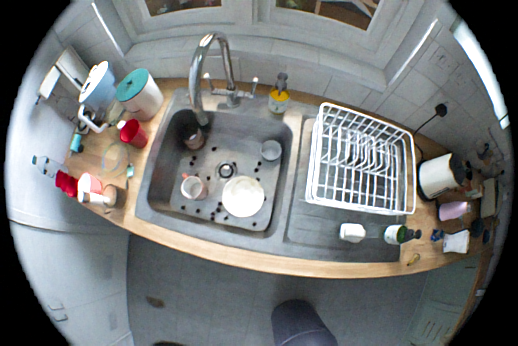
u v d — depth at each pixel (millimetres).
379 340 1106
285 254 541
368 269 527
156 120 647
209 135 815
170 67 628
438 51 241
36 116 313
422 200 578
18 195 217
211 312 1257
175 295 1282
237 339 1189
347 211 580
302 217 576
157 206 630
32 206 338
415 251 533
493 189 410
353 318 1225
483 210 503
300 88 661
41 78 252
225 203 694
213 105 657
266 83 673
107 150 619
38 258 301
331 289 1315
